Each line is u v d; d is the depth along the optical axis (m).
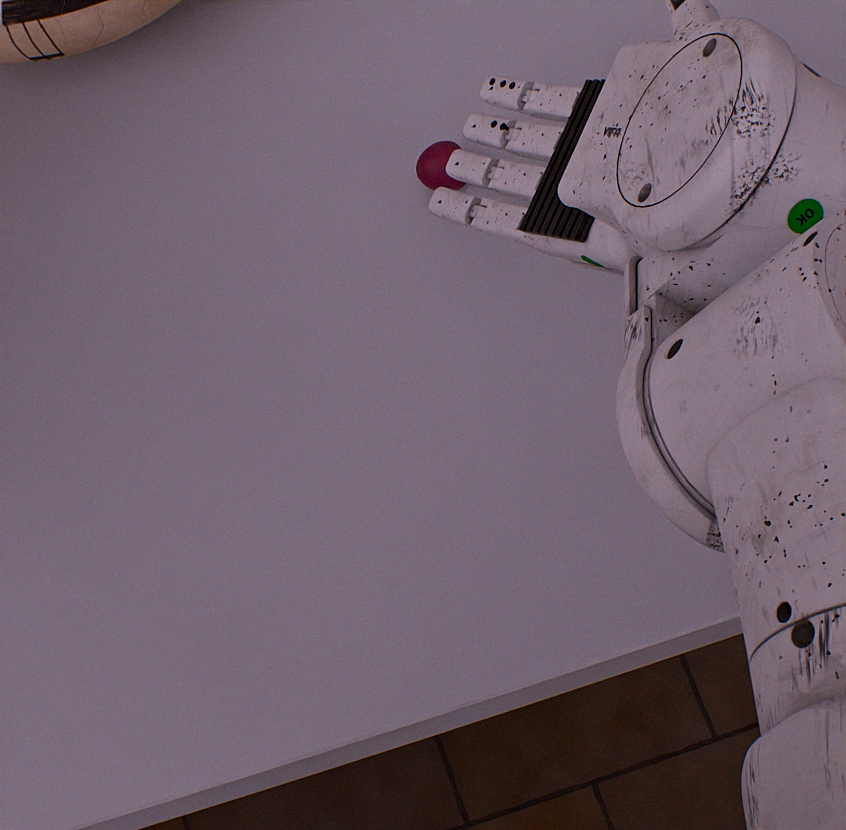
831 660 0.445
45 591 0.768
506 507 0.783
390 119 0.884
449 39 0.907
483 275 0.840
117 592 0.767
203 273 0.843
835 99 0.540
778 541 0.472
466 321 0.828
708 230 0.533
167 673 0.750
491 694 0.743
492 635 0.755
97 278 0.843
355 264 0.844
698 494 0.527
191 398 0.812
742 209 0.530
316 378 0.815
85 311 0.835
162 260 0.847
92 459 0.798
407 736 0.755
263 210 0.859
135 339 0.827
